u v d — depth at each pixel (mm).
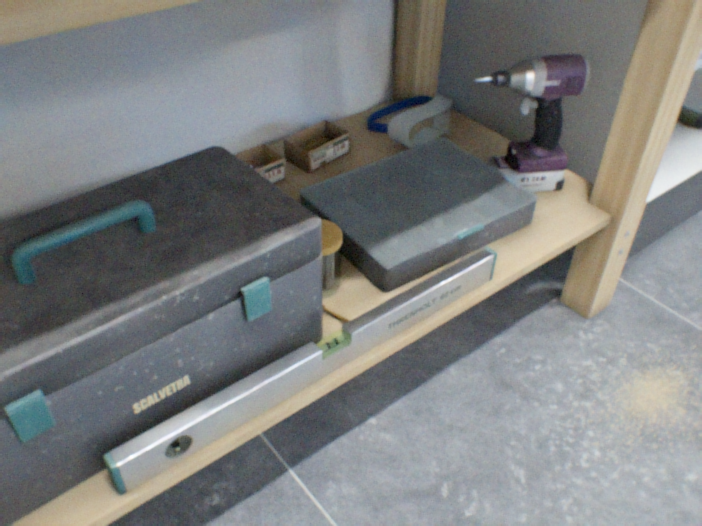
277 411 831
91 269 723
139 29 1082
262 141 1362
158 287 703
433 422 1112
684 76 1009
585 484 1028
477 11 1412
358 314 964
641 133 1055
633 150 1078
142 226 768
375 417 1118
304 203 1106
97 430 722
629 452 1074
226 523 970
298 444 1075
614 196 1142
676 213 1477
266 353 851
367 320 881
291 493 1009
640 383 1184
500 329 1280
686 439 1095
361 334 876
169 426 748
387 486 1020
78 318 666
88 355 661
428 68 1431
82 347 651
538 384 1178
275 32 1246
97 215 726
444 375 1191
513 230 1113
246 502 996
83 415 698
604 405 1145
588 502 1005
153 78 1141
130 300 687
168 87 1168
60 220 790
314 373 854
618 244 1196
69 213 801
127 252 746
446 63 1543
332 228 962
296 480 1026
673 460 1064
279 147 1321
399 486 1021
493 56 1425
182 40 1139
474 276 987
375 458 1058
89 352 660
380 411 1128
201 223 790
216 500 998
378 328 894
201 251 750
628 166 1097
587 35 1231
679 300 1351
